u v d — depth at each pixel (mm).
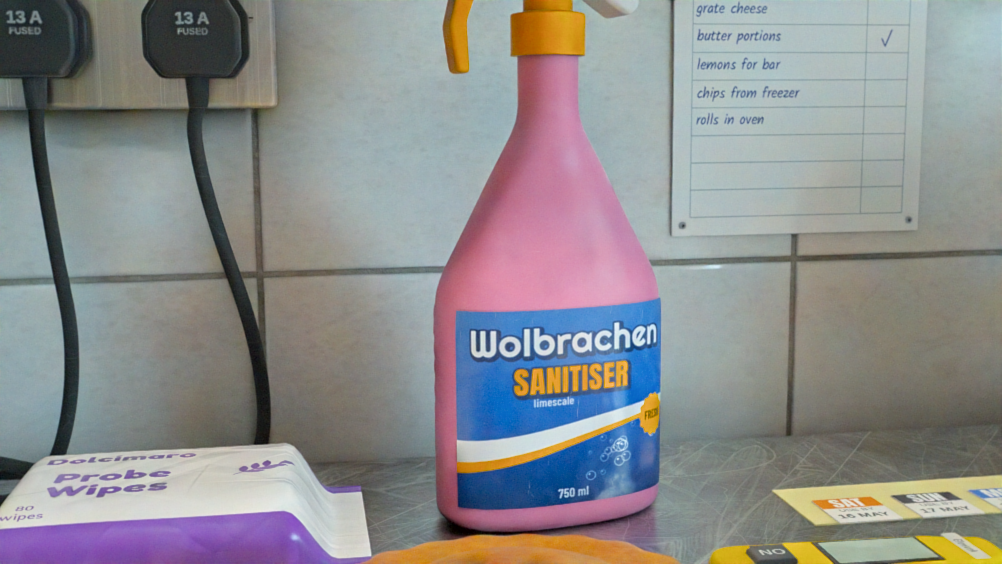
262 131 594
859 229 655
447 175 613
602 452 505
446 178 613
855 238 657
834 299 660
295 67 592
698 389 654
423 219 614
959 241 669
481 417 490
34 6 511
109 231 588
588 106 621
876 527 506
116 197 587
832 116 642
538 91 493
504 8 606
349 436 624
